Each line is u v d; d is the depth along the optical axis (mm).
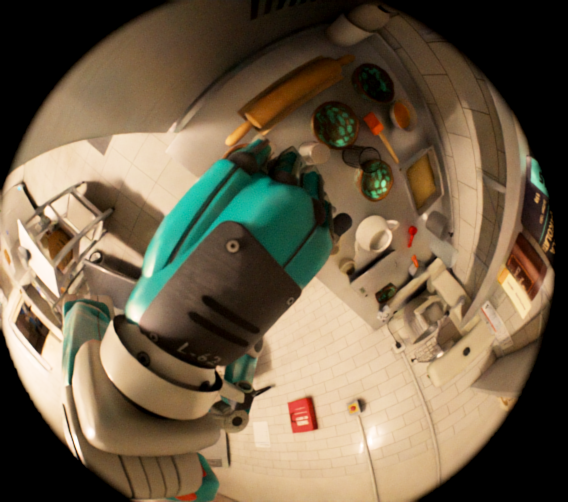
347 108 291
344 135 364
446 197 460
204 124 318
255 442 1078
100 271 1180
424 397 570
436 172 403
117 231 1271
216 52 143
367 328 1193
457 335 628
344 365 1141
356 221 539
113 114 104
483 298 221
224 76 265
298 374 1361
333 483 433
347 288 746
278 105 272
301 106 317
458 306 542
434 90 158
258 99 284
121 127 144
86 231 785
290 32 175
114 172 944
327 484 445
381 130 340
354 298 805
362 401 859
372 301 856
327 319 1514
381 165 409
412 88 217
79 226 908
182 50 88
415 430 446
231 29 90
